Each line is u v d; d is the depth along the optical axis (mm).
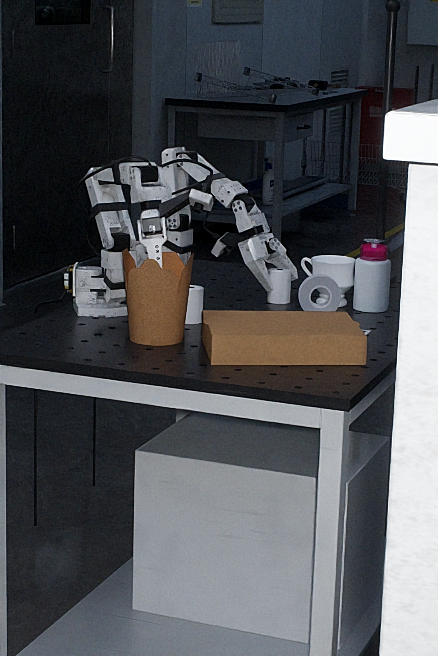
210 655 2332
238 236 2535
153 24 7056
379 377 2078
